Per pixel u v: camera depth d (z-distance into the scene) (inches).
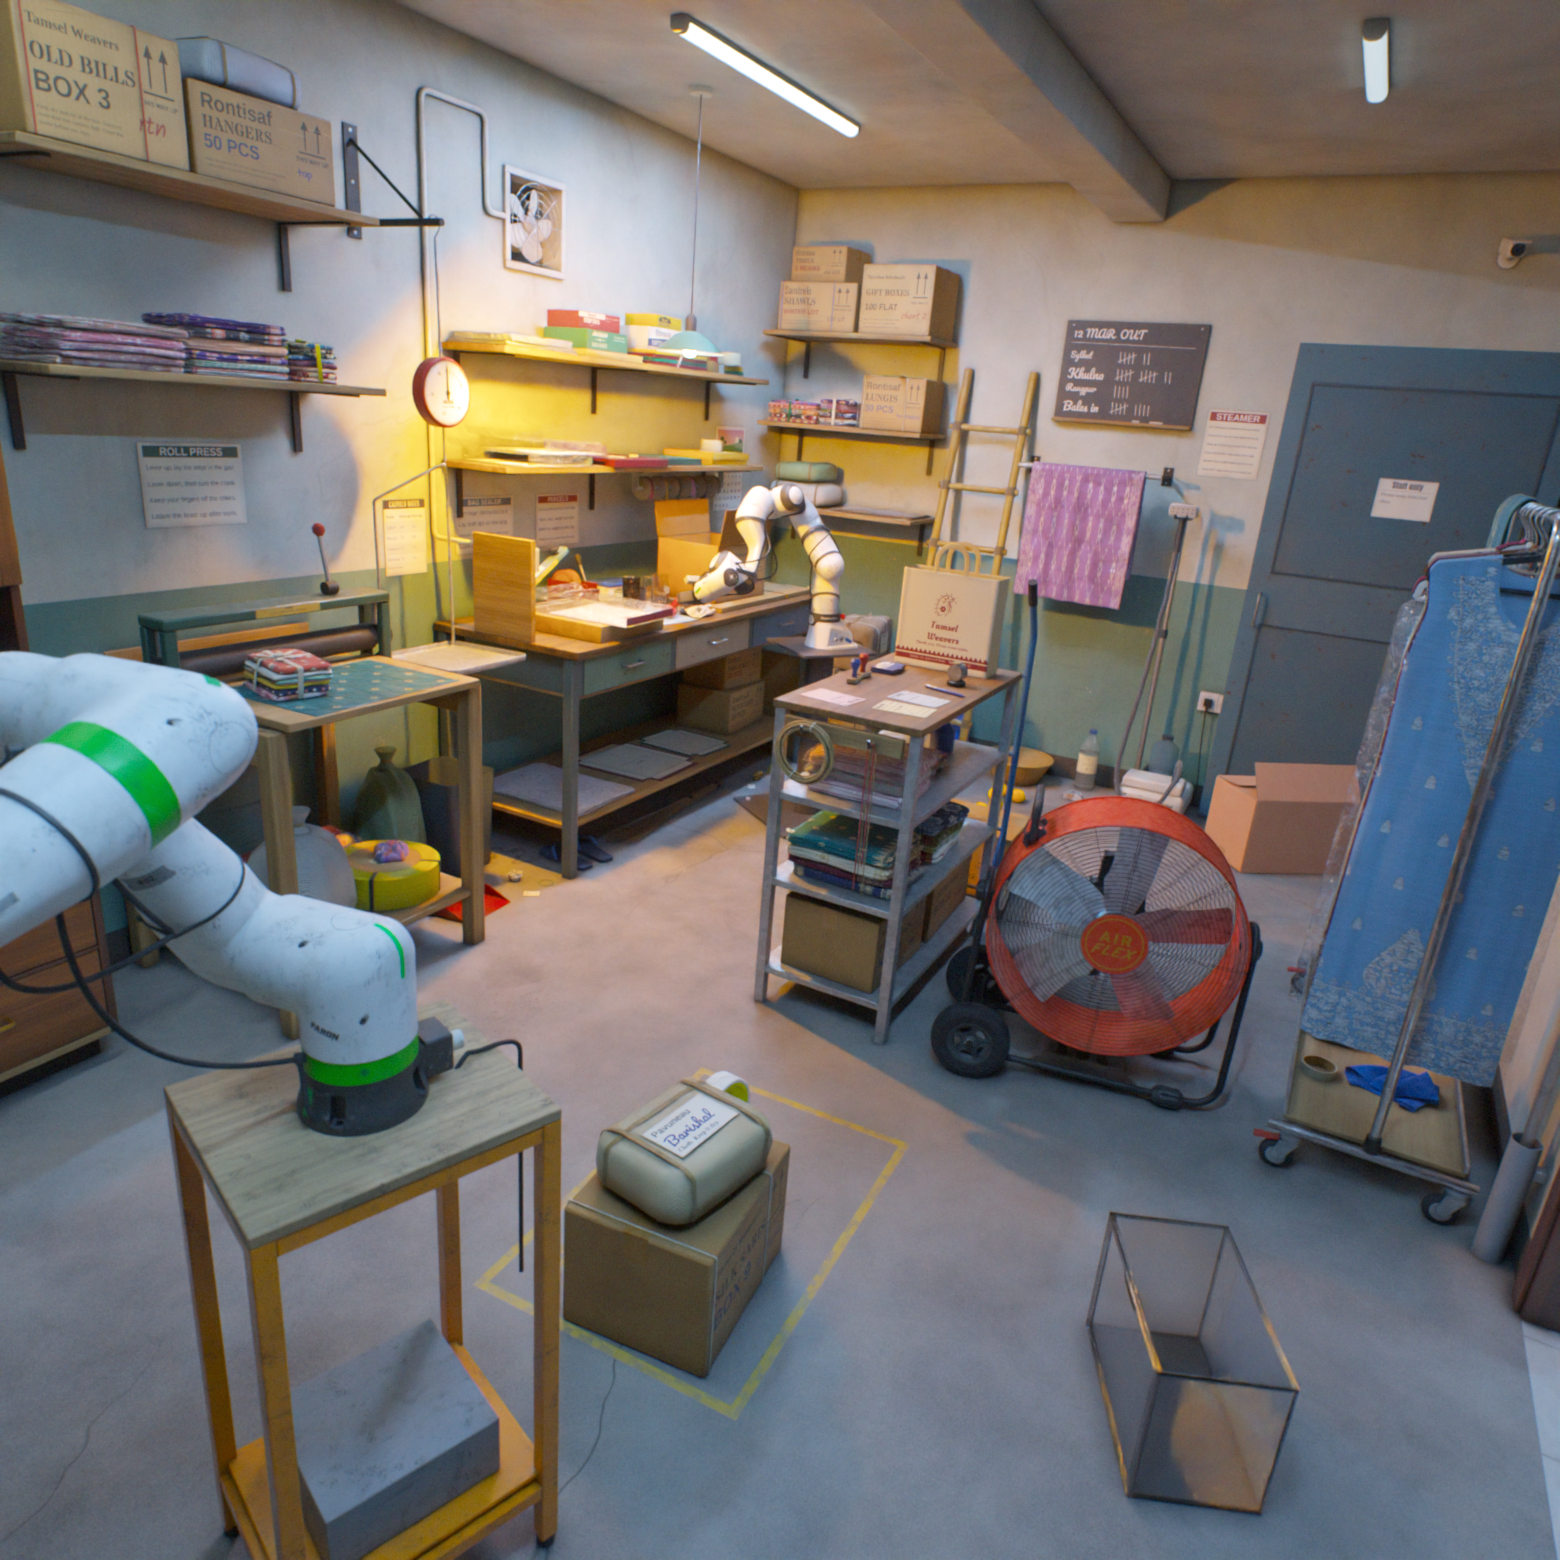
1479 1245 92.50
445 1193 65.62
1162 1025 108.35
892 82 139.25
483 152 140.04
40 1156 91.06
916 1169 98.04
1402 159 155.85
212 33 107.63
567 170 154.32
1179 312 183.28
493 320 148.31
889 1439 71.82
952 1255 88.21
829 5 114.94
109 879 35.18
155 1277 79.93
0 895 31.67
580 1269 76.82
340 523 133.69
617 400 175.38
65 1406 69.57
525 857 157.26
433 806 144.89
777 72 138.60
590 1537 64.14
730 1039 115.94
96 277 103.23
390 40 125.10
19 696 38.52
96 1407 69.67
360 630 124.11
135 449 109.96
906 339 192.73
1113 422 190.93
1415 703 90.22
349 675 117.10
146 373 97.51
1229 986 108.23
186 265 110.39
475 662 135.68
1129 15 111.15
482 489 153.47
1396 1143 98.38
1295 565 179.25
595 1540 63.99
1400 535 170.99
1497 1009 93.08
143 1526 62.78
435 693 114.58
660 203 173.96
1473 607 86.55
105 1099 98.71
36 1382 71.04
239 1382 72.17
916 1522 66.54
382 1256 83.50
